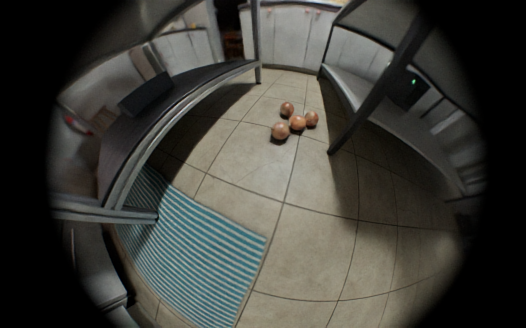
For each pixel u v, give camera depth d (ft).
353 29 0.989
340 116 1.819
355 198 1.012
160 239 0.715
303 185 1.123
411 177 1.072
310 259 0.734
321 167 1.229
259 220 0.951
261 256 0.733
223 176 1.177
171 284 0.455
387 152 1.386
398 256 0.492
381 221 0.813
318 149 1.365
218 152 1.344
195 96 0.993
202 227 0.860
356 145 1.429
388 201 0.927
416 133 0.719
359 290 0.431
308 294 0.528
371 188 1.055
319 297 0.490
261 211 0.995
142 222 0.598
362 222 0.857
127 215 0.436
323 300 0.462
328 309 0.385
